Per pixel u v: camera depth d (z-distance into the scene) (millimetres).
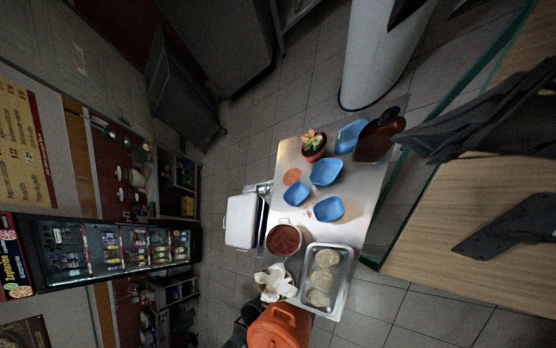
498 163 356
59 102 1311
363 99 917
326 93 1102
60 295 1562
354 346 1179
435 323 885
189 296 2509
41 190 1322
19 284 958
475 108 176
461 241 404
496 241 366
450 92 540
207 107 1590
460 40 723
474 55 704
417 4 537
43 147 1285
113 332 2075
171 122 1554
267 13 1048
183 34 1083
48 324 1531
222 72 1322
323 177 546
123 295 2088
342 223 527
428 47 786
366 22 608
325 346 1329
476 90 711
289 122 1302
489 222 373
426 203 436
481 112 163
